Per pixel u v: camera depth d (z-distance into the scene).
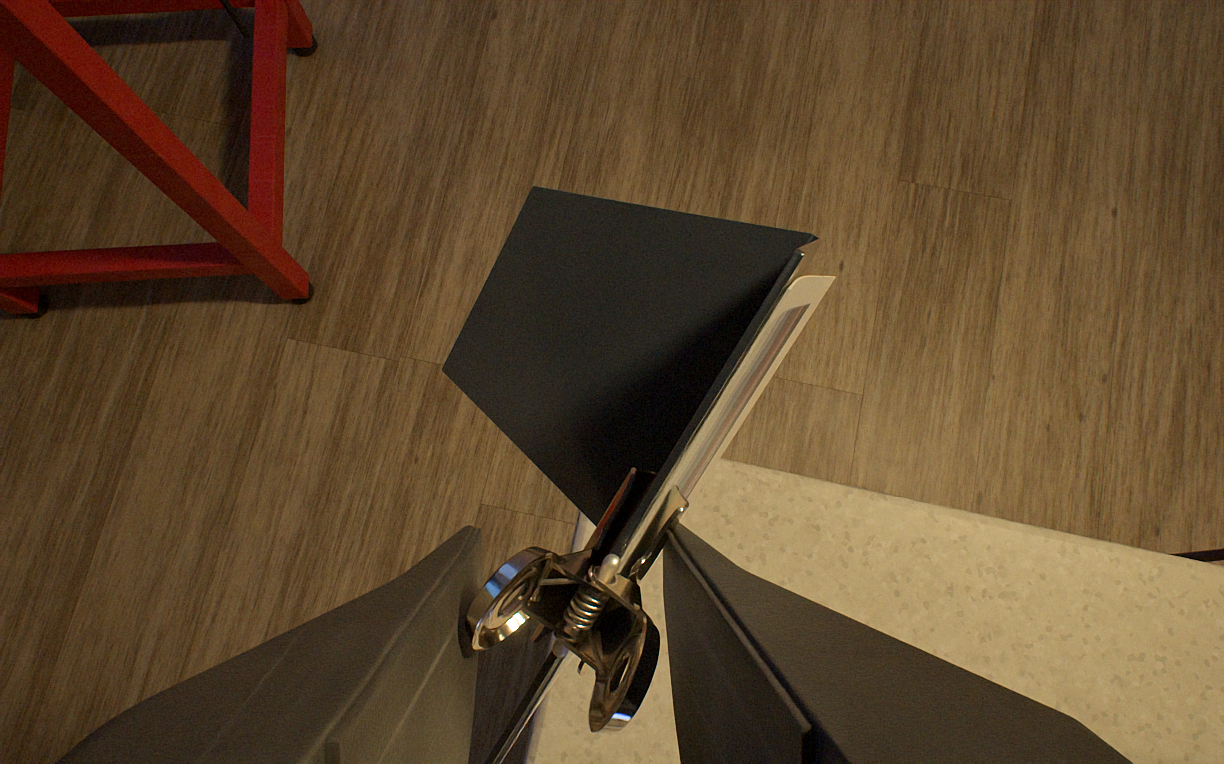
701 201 1.206
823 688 0.074
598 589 0.120
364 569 1.100
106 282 1.192
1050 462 1.117
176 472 1.132
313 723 0.068
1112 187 1.200
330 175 1.223
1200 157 1.208
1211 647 0.357
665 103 1.240
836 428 1.131
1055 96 1.232
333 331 1.172
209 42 1.272
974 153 1.215
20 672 1.080
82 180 1.226
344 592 1.094
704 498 0.373
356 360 1.162
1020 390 1.139
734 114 1.235
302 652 0.083
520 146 1.229
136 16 1.284
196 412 1.149
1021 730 0.066
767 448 1.127
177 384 1.158
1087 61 1.243
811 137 1.225
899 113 1.230
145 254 1.053
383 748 0.078
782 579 0.365
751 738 0.083
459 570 0.113
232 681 0.077
